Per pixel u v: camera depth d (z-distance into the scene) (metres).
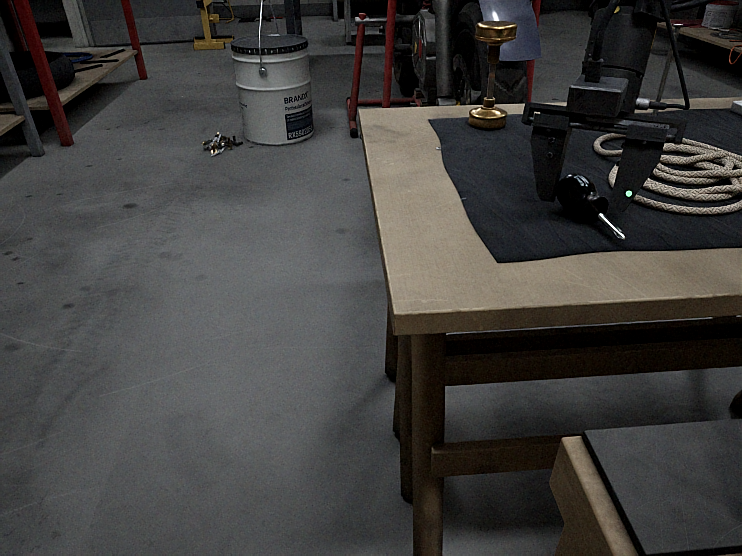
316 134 2.474
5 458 0.992
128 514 0.895
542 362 0.815
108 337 1.281
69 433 1.040
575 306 0.438
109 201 1.910
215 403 1.102
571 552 0.291
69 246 1.647
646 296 0.443
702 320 0.875
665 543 0.223
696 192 0.587
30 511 0.901
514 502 0.906
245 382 1.151
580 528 0.259
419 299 0.444
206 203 1.884
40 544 0.852
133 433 1.039
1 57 2.066
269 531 0.868
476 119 0.788
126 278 1.494
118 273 1.515
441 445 0.675
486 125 0.785
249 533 0.866
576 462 0.264
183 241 1.662
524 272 0.476
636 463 0.256
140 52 3.323
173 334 1.288
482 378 0.824
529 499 0.910
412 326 0.437
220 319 1.334
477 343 0.850
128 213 1.828
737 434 0.269
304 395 1.117
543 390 1.120
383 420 1.059
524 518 0.881
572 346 0.869
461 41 1.673
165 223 1.764
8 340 1.276
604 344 0.872
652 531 0.227
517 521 0.877
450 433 1.030
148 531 0.870
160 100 2.992
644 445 0.265
